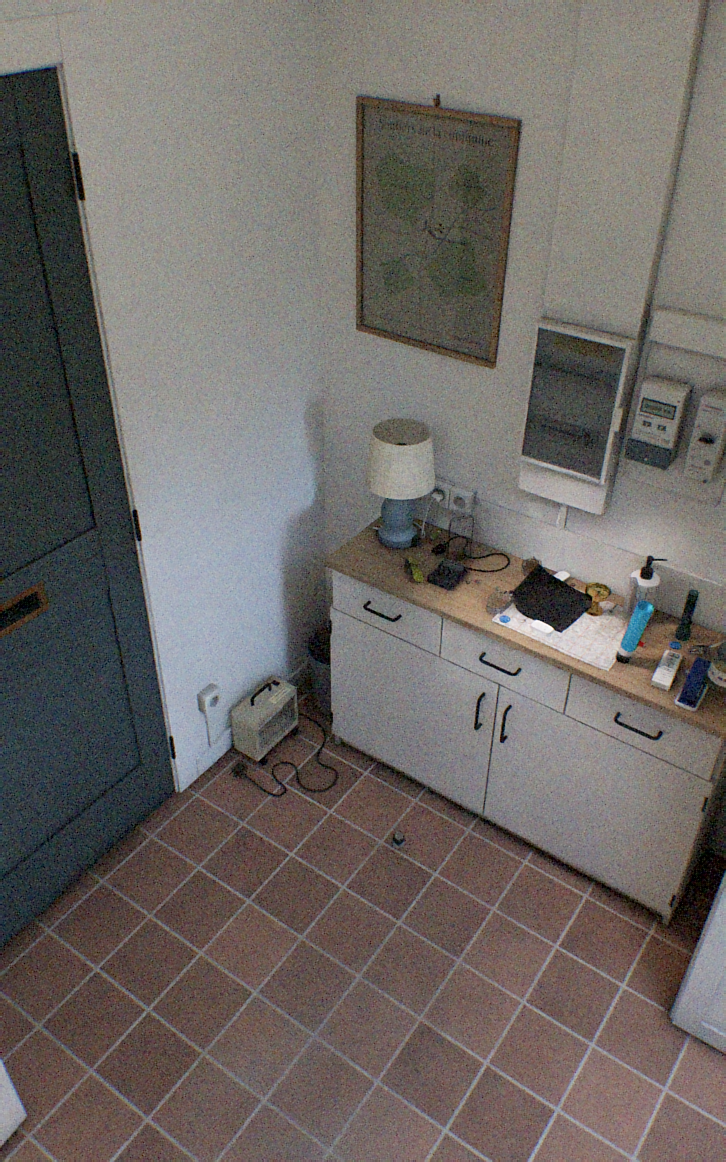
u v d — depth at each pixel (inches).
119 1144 87.79
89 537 92.32
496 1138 88.72
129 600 100.44
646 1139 88.65
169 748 116.61
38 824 101.91
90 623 97.25
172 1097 91.39
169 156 84.14
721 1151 87.71
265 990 100.29
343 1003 99.24
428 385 106.39
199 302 93.49
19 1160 86.37
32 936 105.08
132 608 101.30
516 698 102.26
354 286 105.86
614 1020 98.13
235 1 83.98
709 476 88.83
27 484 84.25
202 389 98.20
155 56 79.12
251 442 108.15
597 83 78.61
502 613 101.13
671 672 93.10
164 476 98.05
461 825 117.77
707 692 91.92
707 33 73.94
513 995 100.18
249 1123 89.56
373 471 104.73
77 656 97.43
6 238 74.10
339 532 127.21
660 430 89.39
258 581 119.52
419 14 86.74
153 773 115.61
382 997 99.81
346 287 106.58
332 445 119.93
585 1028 97.41
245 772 124.28
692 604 95.53
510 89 85.25
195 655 113.94
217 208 91.14
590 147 81.49
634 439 91.40
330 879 111.26
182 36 80.64
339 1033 96.69
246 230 95.47
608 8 75.28
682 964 103.29
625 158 80.24
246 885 110.52
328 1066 94.00
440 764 115.85
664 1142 88.42
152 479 96.03
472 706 107.13
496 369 100.15
